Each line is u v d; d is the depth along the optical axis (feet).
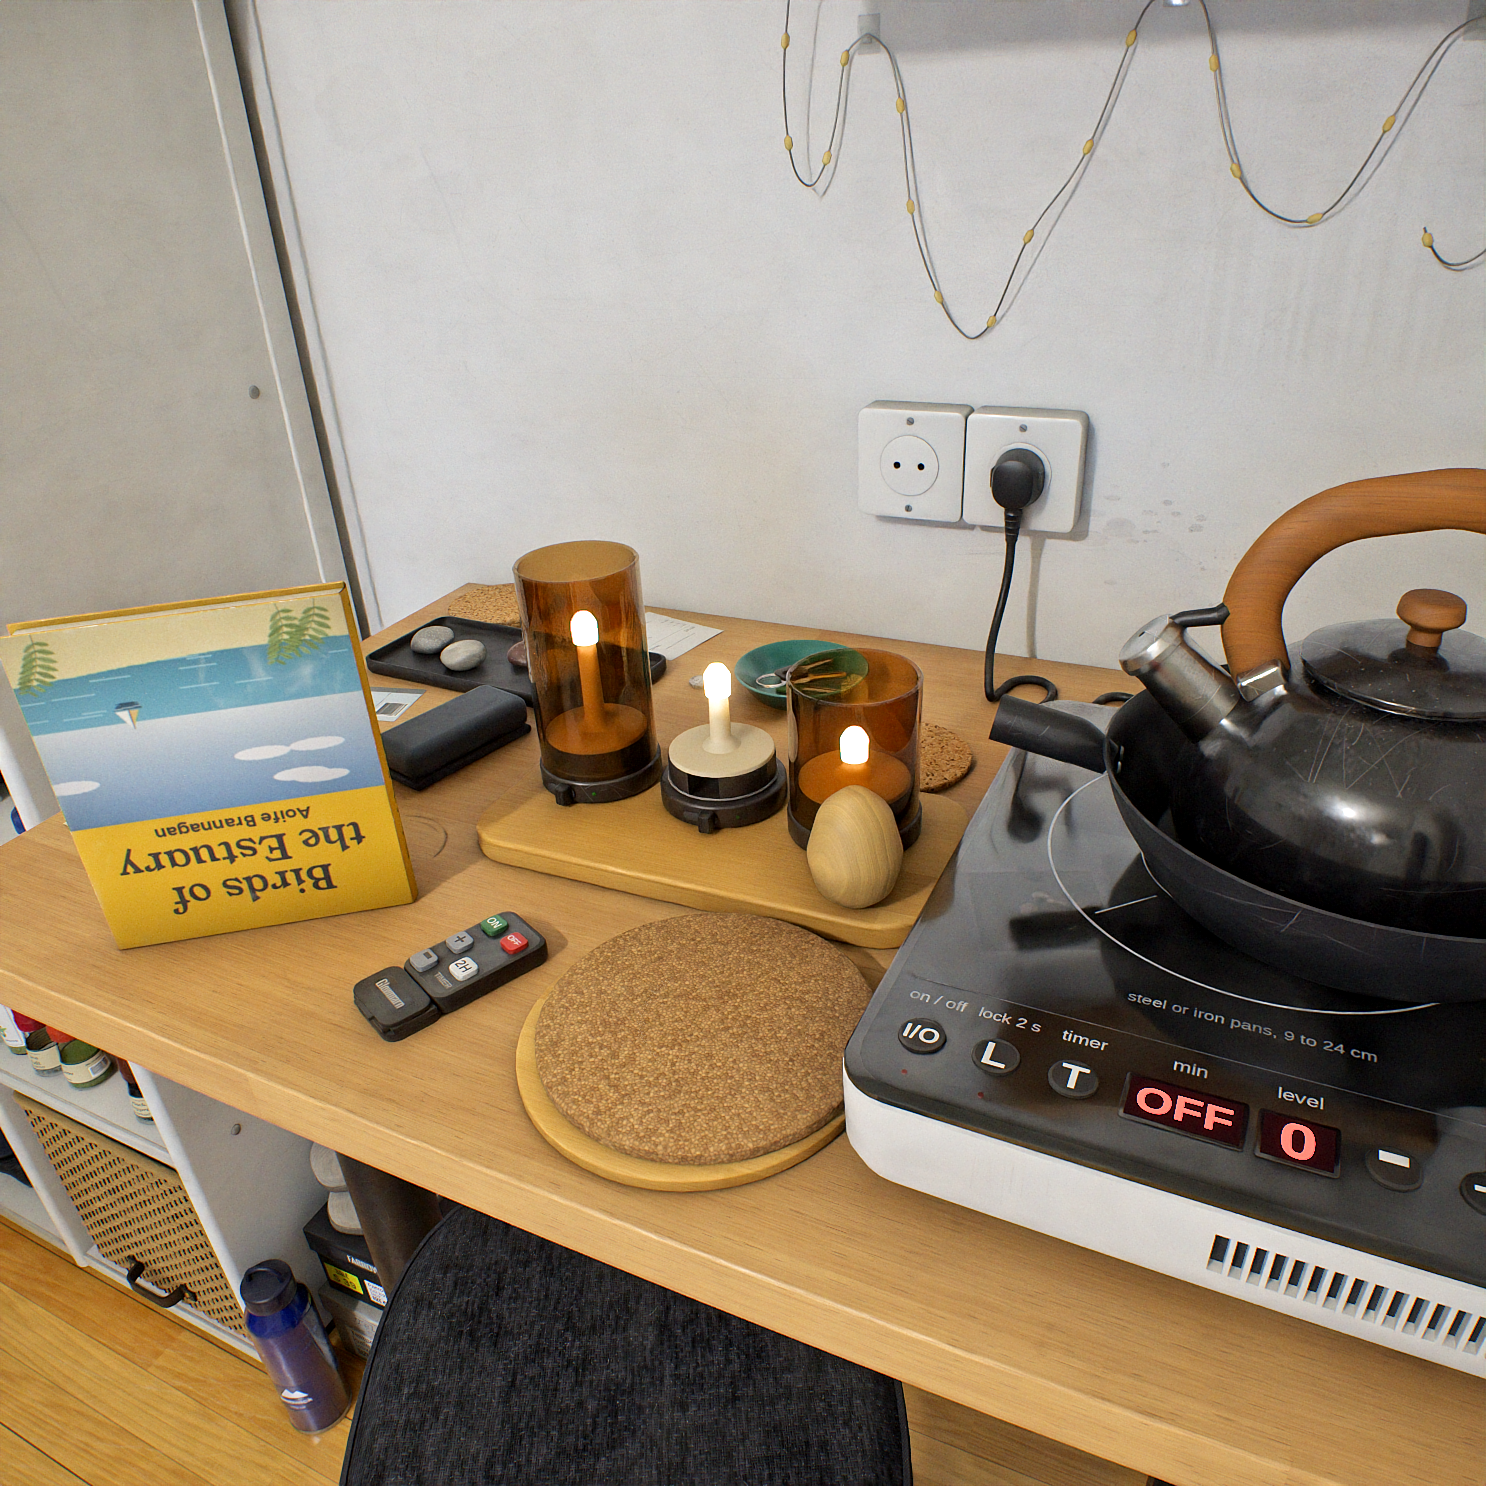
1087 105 2.296
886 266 2.631
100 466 2.924
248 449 3.356
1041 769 2.009
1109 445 2.604
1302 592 2.569
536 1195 1.501
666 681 2.896
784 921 1.952
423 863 2.206
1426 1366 1.209
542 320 3.096
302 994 1.872
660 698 2.809
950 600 2.965
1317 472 2.437
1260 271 2.303
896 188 2.538
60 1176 4.350
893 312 2.675
